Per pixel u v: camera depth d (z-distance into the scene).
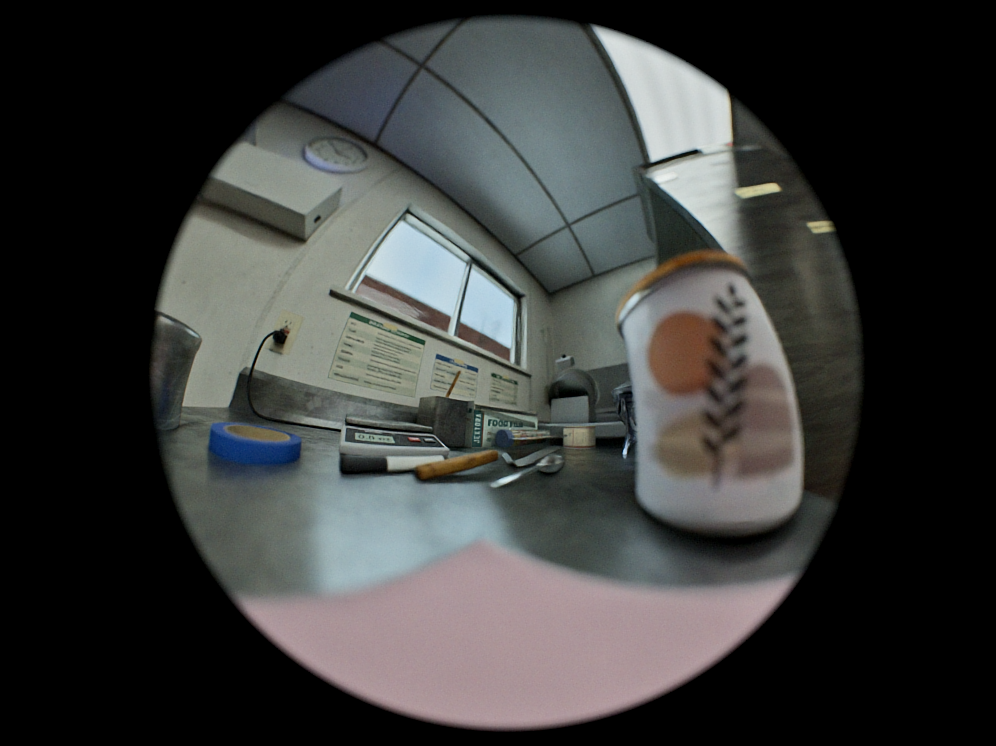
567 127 0.370
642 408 0.102
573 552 0.059
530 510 0.109
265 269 0.192
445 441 0.389
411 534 0.065
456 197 0.776
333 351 0.364
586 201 0.750
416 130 0.362
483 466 0.245
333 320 0.367
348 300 0.402
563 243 1.083
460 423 0.432
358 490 0.094
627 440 0.330
